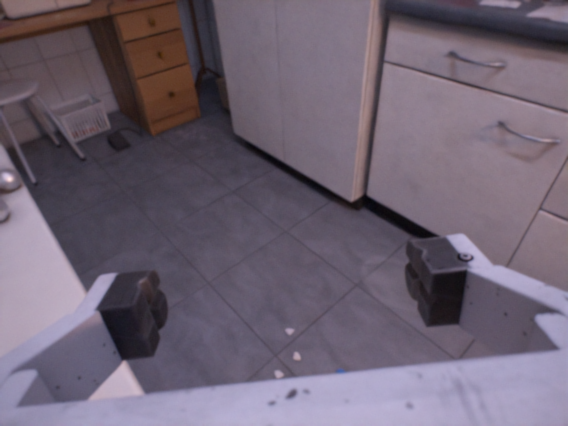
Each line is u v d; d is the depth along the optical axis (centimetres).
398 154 134.8
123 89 233.4
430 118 117.7
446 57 104.5
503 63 93.7
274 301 135.0
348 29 118.1
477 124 107.0
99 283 9.5
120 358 9.2
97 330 8.5
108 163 212.1
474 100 104.4
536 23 82.9
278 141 180.6
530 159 100.5
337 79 131.9
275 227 164.8
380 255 149.3
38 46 216.6
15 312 48.4
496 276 8.0
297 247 154.9
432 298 8.9
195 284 142.7
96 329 8.5
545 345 6.4
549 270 111.8
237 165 204.1
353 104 131.8
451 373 5.1
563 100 88.3
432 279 8.5
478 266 8.4
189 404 5.1
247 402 5.0
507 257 120.7
